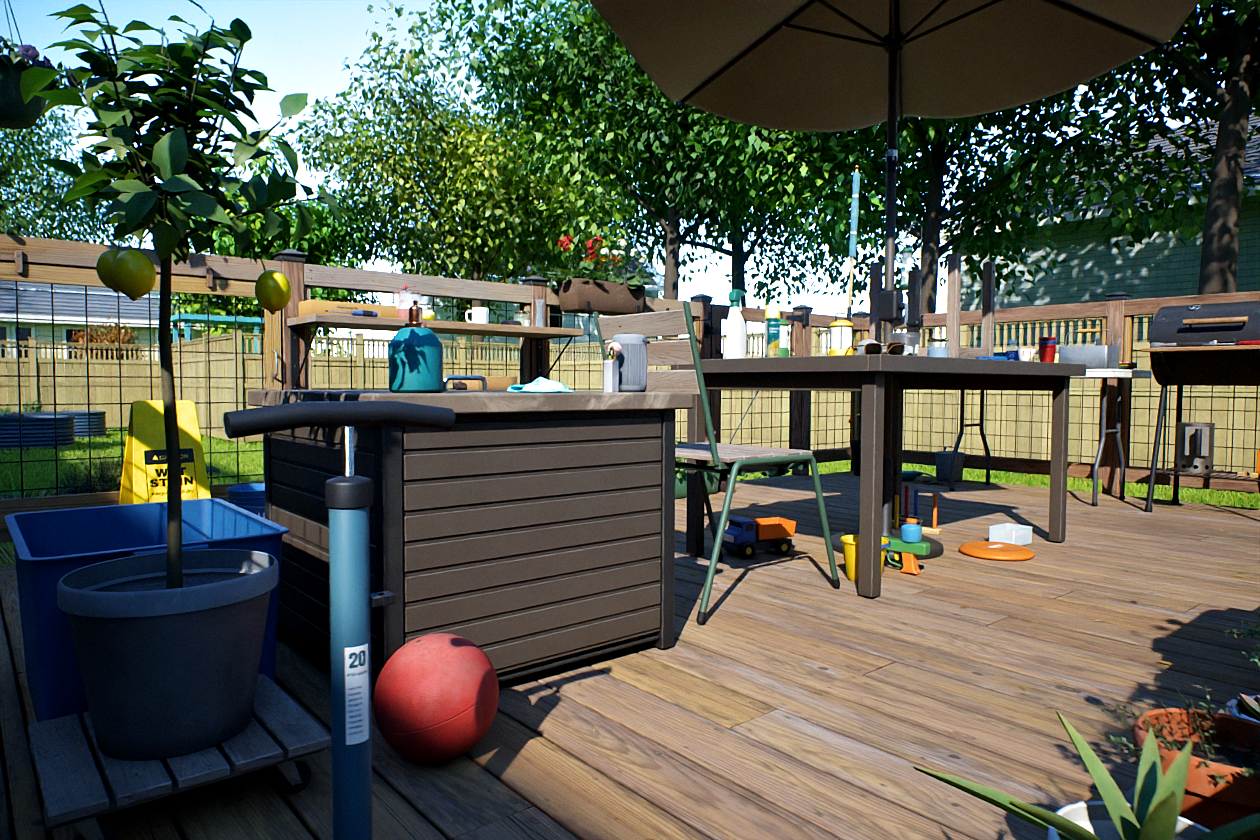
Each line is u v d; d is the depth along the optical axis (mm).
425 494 1537
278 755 1201
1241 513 4128
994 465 5385
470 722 1319
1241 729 763
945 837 1157
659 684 1740
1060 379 3293
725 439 13500
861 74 3780
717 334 5112
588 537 1795
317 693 1682
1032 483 8490
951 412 10448
